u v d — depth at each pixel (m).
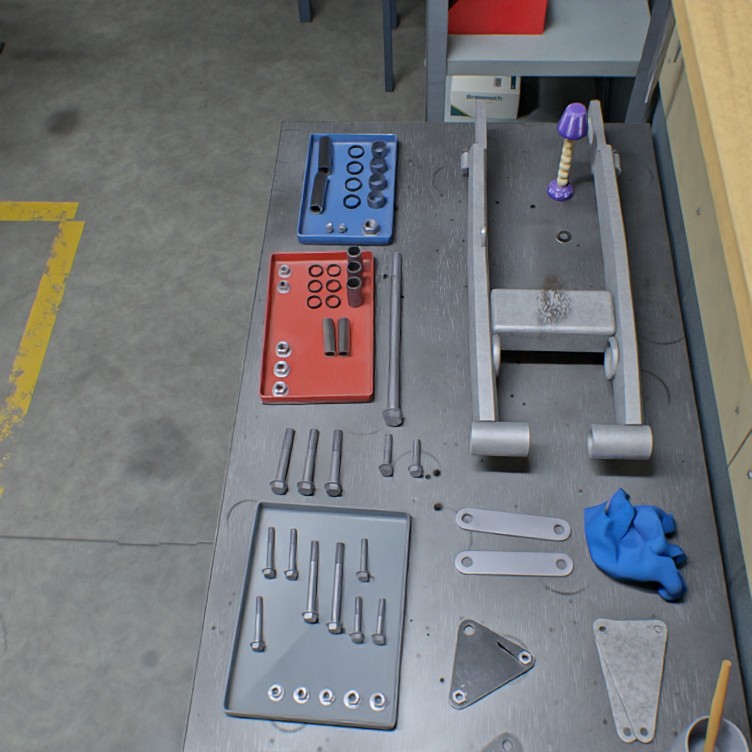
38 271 2.504
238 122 2.806
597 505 1.120
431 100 1.537
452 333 1.293
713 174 0.504
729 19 0.558
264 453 1.198
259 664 1.043
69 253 2.535
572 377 1.245
